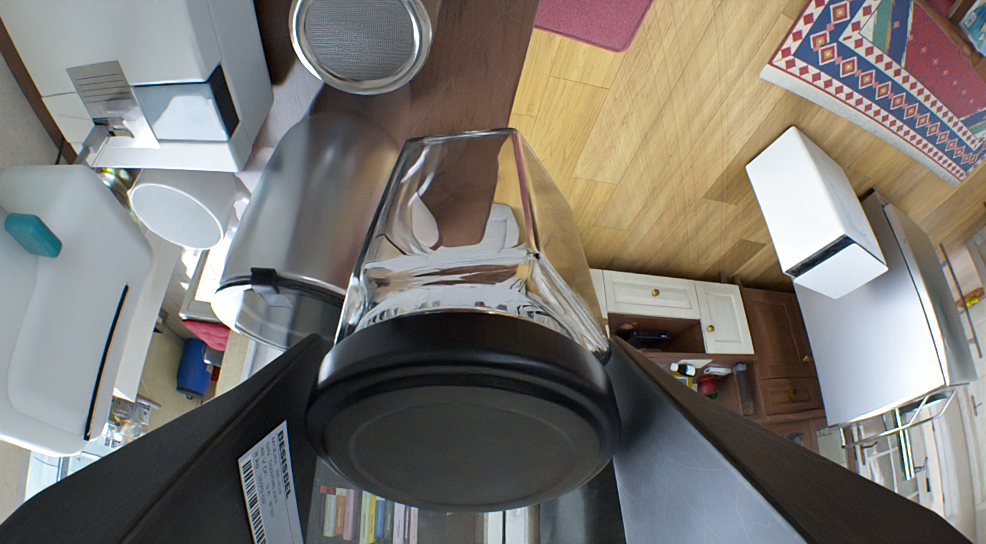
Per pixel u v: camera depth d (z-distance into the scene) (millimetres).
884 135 1161
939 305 1105
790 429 1765
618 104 1201
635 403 76
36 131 261
